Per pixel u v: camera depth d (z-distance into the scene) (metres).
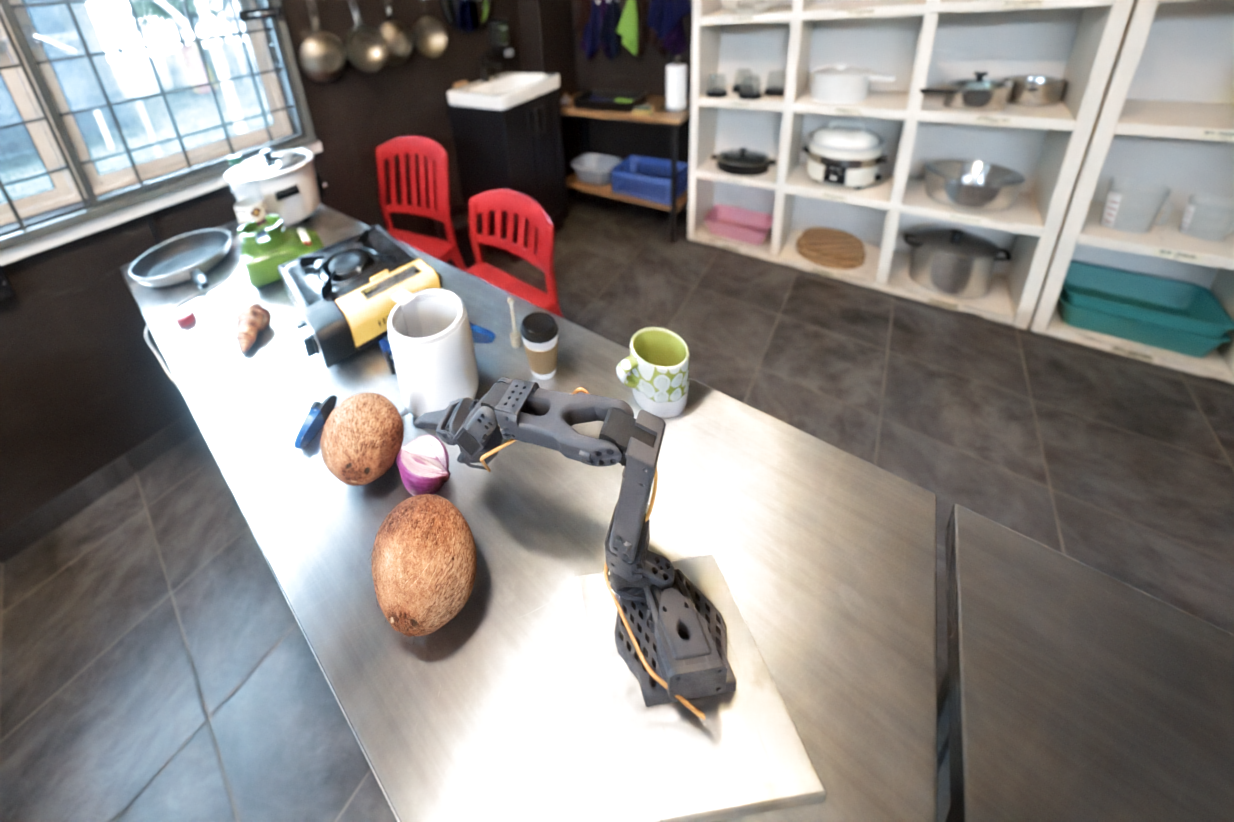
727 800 0.357
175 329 1.049
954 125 1.851
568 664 0.450
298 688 1.022
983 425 1.366
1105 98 1.383
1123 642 0.417
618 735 0.394
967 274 1.752
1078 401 1.397
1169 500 1.137
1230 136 1.252
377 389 0.807
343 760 0.915
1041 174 1.669
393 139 2.044
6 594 1.278
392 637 0.487
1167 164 1.524
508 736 0.412
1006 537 0.499
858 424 1.418
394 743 0.417
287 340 0.962
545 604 0.496
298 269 1.073
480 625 0.487
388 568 0.462
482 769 0.396
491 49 2.625
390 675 0.459
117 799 0.905
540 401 0.469
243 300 1.124
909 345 1.667
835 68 1.944
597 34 2.795
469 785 0.389
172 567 1.288
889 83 1.949
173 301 1.161
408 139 2.013
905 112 1.705
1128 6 1.298
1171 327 1.448
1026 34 1.645
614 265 2.361
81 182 1.345
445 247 1.941
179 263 1.342
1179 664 0.401
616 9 2.675
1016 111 1.560
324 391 0.818
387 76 2.139
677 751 0.382
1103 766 0.358
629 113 2.438
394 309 0.737
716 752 0.379
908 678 0.413
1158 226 1.486
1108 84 1.379
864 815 0.351
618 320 1.981
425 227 2.444
